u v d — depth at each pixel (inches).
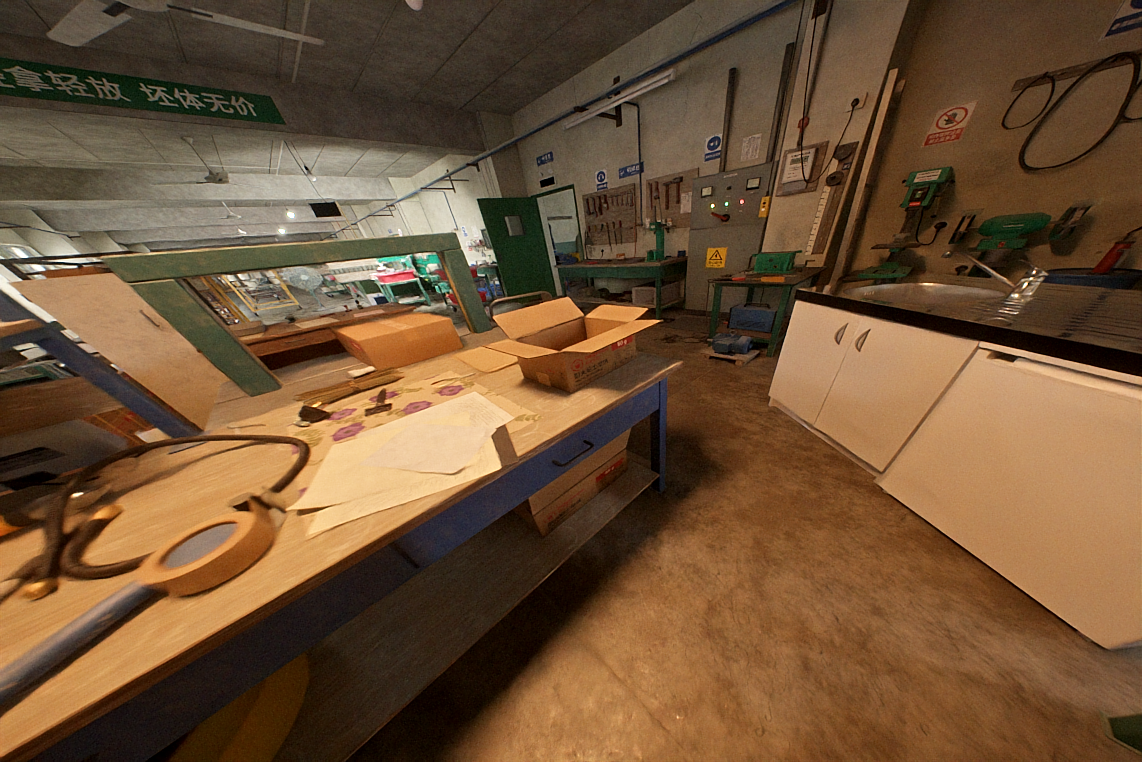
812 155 81.46
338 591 17.25
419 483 19.86
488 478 20.36
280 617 15.60
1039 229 70.67
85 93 90.22
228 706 22.18
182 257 30.90
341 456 23.48
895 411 40.13
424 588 33.23
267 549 16.40
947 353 33.31
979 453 32.12
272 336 74.38
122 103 94.49
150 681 11.98
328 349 100.76
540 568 34.01
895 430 40.66
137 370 66.60
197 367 72.34
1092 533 25.80
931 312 33.97
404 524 17.24
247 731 21.38
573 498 38.65
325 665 27.72
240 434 25.92
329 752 22.75
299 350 95.85
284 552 16.12
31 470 25.18
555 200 234.60
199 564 14.08
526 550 36.17
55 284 56.70
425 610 31.17
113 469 21.29
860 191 82.63
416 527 19.27
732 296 124.88
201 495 21.01
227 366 35.85
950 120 76.68
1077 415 25.25
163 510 20.00
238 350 35.98
